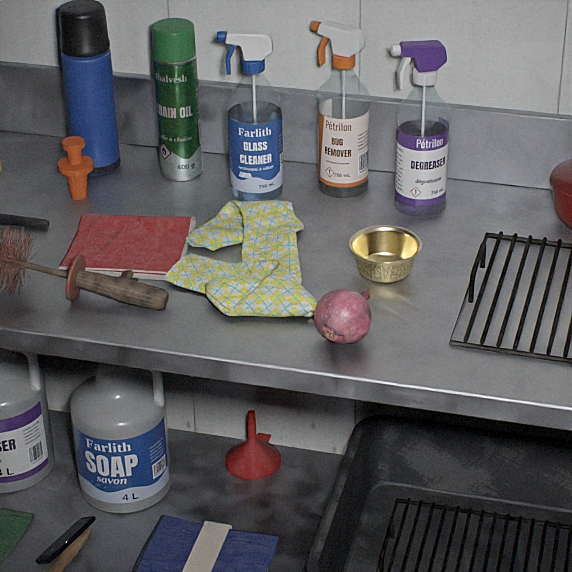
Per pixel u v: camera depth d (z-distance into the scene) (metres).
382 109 2.115
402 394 1.709
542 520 2.311
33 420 2.349
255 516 2.338
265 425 2.528
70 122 2.141
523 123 2.068
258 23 2.117
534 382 1.700
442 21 2.040
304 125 2.164
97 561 2.252
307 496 2.379
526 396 1.677
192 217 2.024
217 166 2.196
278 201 2.041
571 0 1.975
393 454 2.368
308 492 2.388
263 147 2.036
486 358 1.745
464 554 2.246
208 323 1.821
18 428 2.333
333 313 1.731
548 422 1.675
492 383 1.700
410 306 1.848
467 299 1.860
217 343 1.781
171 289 1.892
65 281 1.913
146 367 1.791
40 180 2.166
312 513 2.342
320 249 1.976
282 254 1.948
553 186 1.977
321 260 1.950
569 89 2.046
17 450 2.353
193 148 2.134
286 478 2.420
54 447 2.501
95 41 2.063
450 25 2.040
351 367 1.733
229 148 2.069
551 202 2.082
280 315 1.818
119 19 2.174
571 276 1.905
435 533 2.289
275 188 2.083
